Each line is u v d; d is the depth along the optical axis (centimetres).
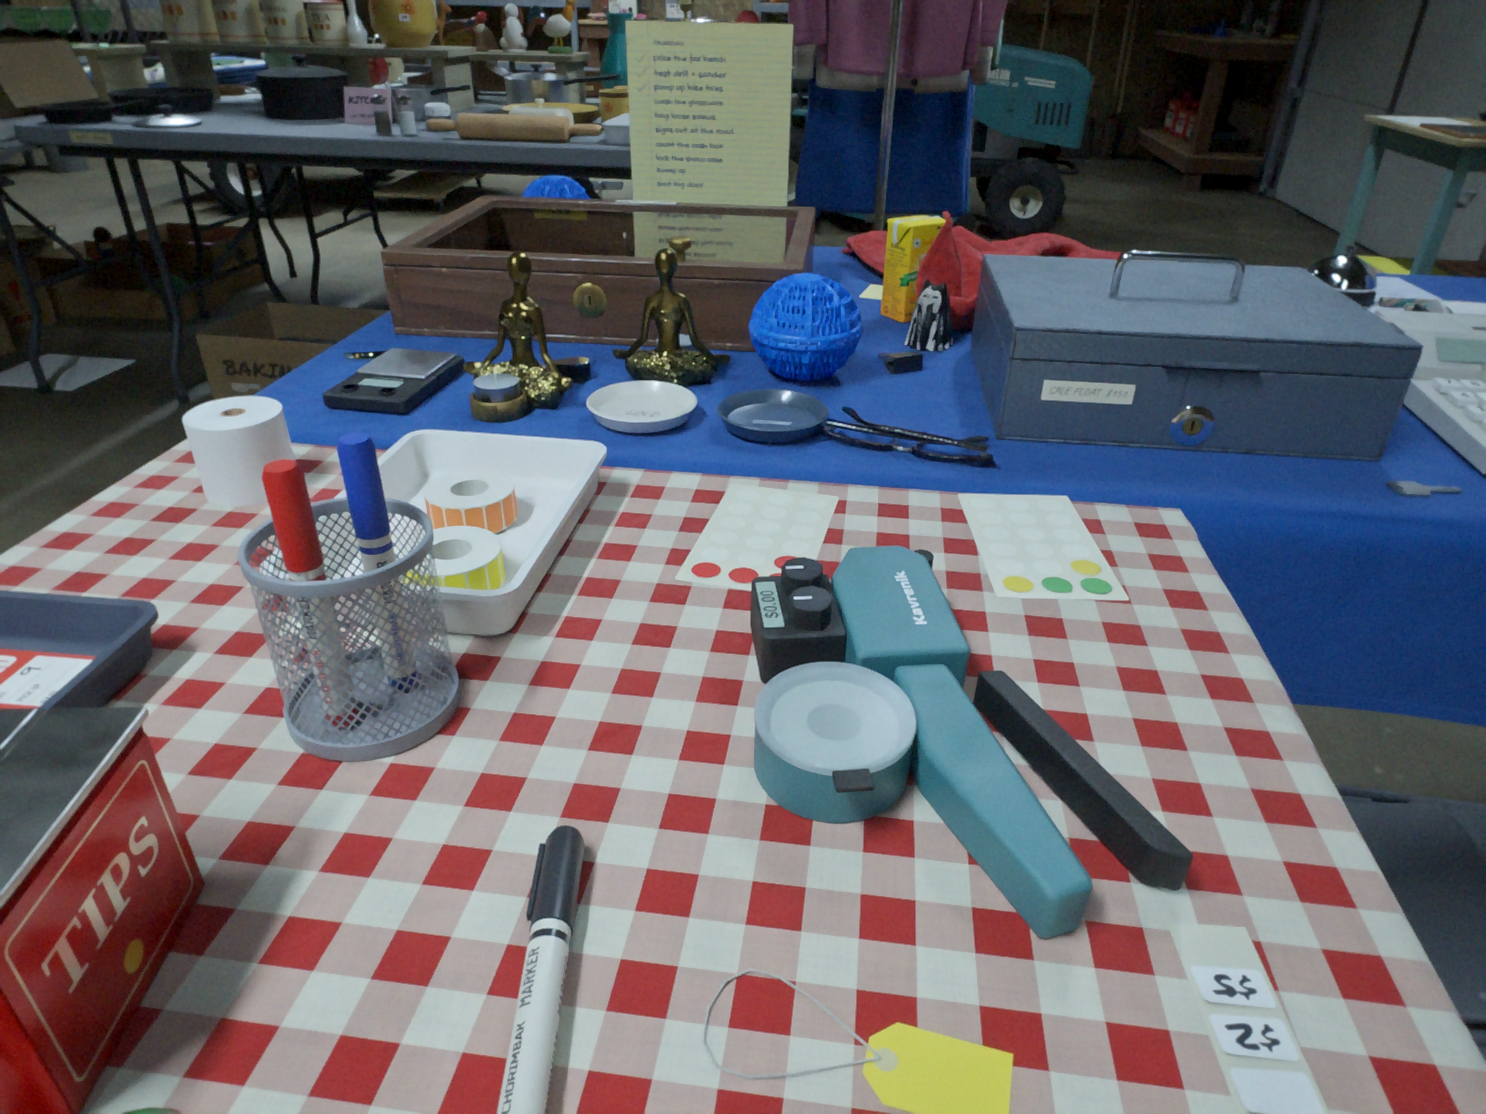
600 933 37.2
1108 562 62.3
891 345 100.0
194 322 346.8
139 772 34.0
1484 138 280.6
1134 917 38.3
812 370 87.1
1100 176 665.3
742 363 94.4
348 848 40.6
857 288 119.1
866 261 123.3
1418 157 307.7
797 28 220.6
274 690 49.6
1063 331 74.2
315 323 301.0
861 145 254.7
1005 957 36.6
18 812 29.9
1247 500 70.4
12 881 27.7
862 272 126.0
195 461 66.3
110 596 56.9
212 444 64.5
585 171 229.4
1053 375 76.0
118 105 244.1
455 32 312.9
